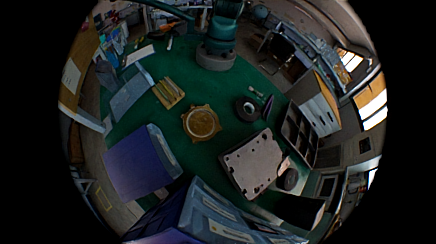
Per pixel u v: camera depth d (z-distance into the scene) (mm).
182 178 155
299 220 60
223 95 267
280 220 121
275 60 2107
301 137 272
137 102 193
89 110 457
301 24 3015
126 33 1281
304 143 265
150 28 1359
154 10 809
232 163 149
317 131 868
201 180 161
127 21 1413
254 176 145
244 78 321
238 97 277
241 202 153
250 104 257
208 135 200
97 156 342
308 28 2833
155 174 106
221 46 230
